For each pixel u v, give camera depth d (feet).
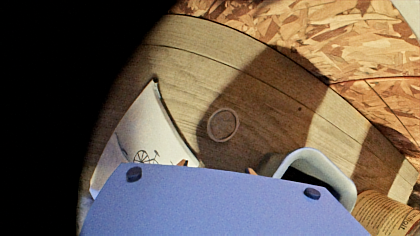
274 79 0.667
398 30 0.339
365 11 0.280
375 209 1.376
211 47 0.299
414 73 0.549
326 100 0.957
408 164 1.962
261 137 0.795
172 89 0.277
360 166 1.448
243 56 0.465
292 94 0.790
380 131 1.454
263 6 0.217
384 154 1.597
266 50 0.527
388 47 0.444
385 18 0.297
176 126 0.403
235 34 0.340
